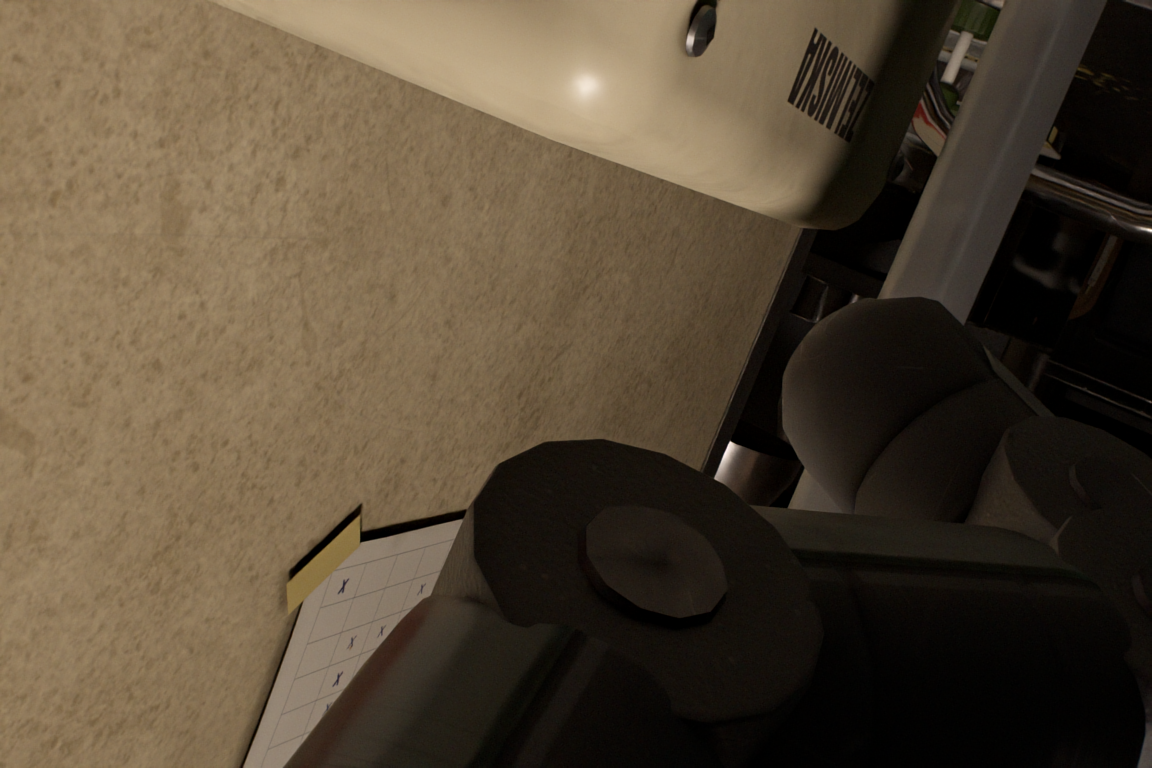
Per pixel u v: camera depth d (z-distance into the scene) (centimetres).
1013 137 22.7
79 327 39.3
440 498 65.4
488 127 55.0
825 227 32.0
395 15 19.3
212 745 55.9
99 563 44.5
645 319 80.0
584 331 72.6
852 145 28.3
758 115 22.5
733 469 129.3
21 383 38.2
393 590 64.2
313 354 50.6
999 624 7.3
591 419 78.9
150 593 47.7
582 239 67.5
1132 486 11.0
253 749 58.3
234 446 48.5
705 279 86.6
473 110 53.4
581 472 7.0
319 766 5.4
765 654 6.5
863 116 28.2
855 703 6.8
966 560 7.7
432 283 56.2
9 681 43.0
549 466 7.0
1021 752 7.2
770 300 101.7
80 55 35.2
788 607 6.8
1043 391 366.9
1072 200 73.3
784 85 23.0
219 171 41.8
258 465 50.4
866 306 12.3
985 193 22.7
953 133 22.8
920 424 11.4
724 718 6.1
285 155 44.3
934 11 29.7
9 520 40.0
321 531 56.6
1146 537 8.6
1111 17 102.8
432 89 20.4
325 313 50.1
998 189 23.4
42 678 44.4
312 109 44.6
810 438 12.1
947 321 12.2
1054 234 183.0
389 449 58.8
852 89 26.5
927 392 11.5
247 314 46.0
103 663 47.0
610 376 78.8
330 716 5.6
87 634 45.5
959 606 7.3
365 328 53.0
